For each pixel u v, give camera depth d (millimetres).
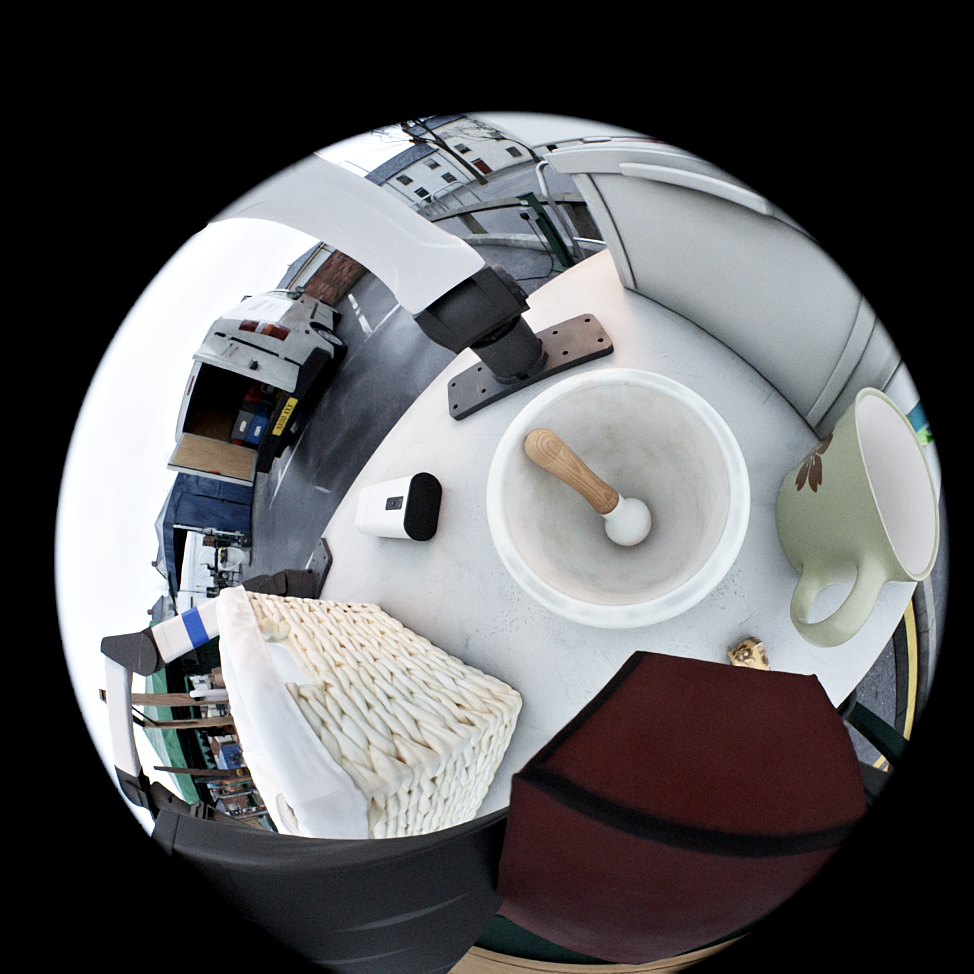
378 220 54
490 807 238
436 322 148
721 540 80
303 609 236
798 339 63
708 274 90
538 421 129
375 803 90
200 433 1732
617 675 50
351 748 104
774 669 129
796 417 120
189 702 645
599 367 219
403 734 135
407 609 317
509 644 246
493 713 190
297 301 2050
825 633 64
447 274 111
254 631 144
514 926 202
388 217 55
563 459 128
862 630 77
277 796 166
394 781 97
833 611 102
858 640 79
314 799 62
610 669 199
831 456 60
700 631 167
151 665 127
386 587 341
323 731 105
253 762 188
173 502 2638
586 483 141
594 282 221
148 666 121
